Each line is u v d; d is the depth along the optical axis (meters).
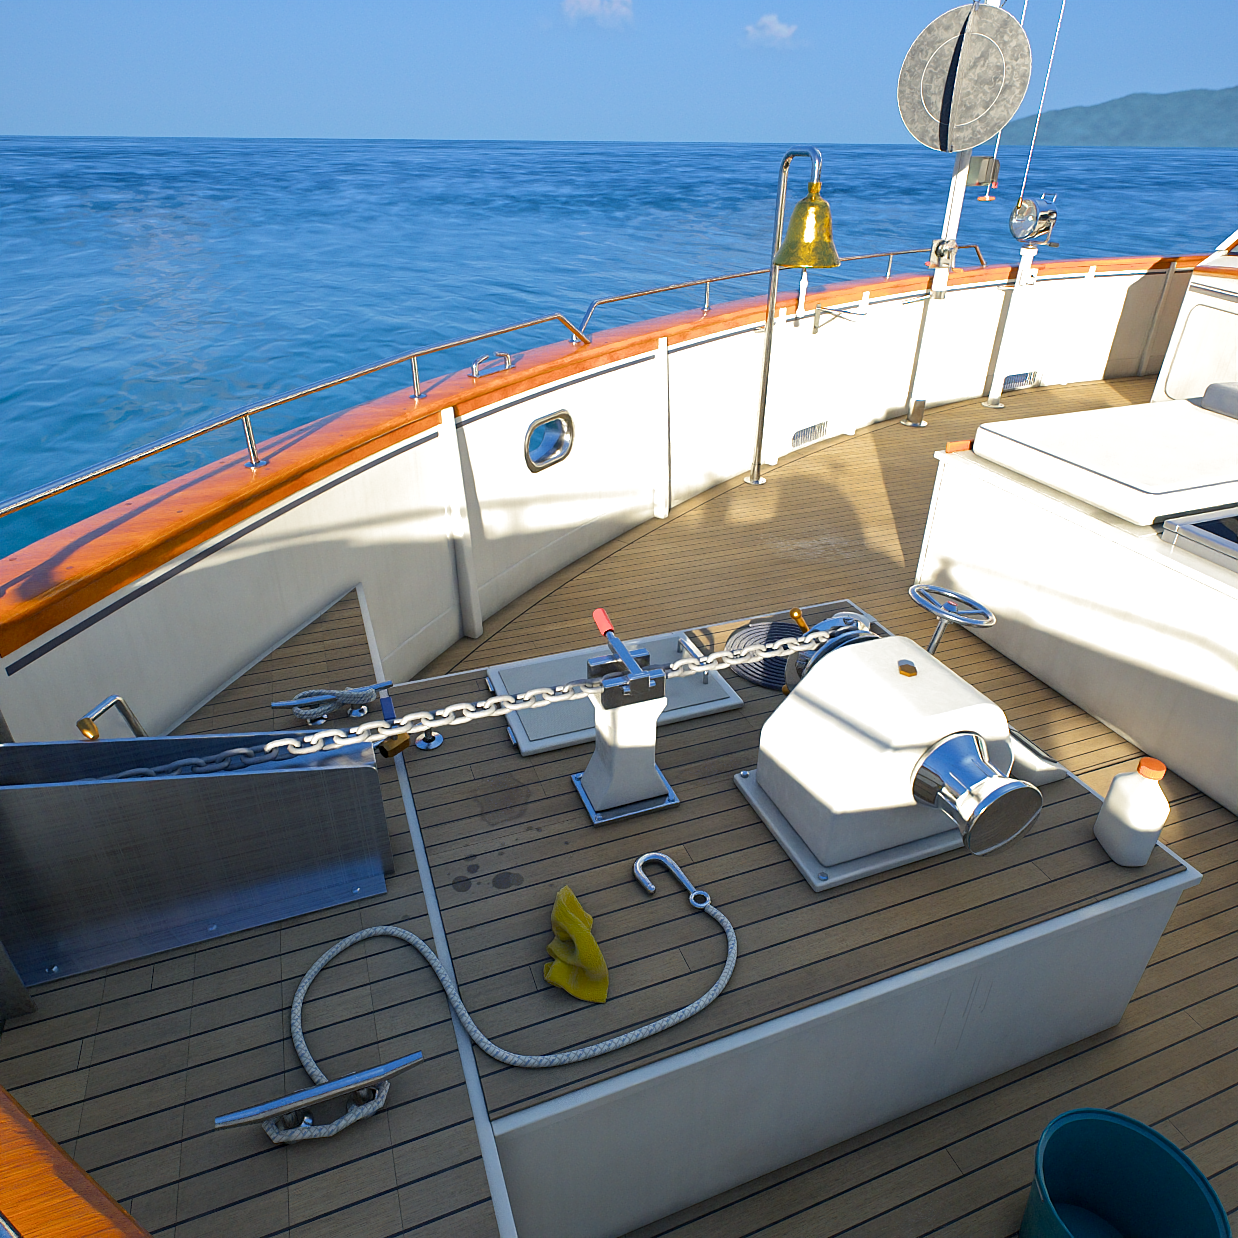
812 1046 1.323
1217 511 2.468
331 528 2.318
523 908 1.428
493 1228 1.008
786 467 4.716
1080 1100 1.603
